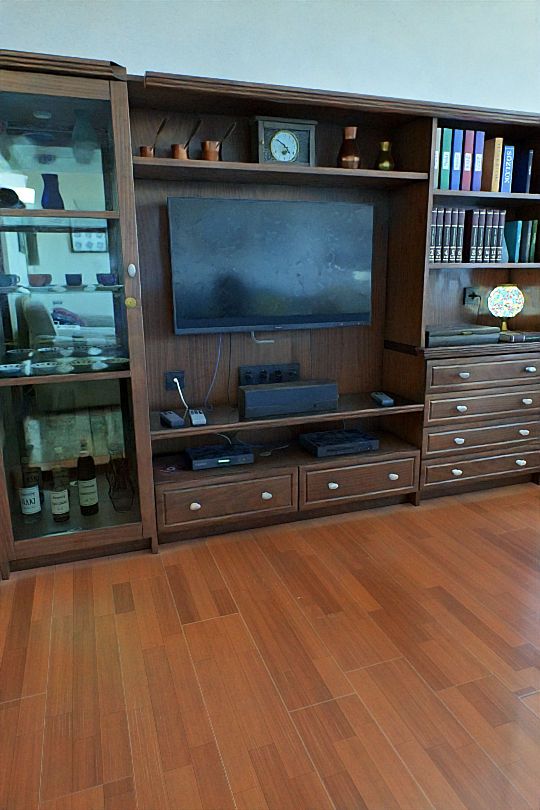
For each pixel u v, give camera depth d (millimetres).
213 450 2350
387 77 2449
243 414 2251
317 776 1205
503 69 2631
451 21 2490
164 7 2096
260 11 2213
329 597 1864
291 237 2299
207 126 2213
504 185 2494
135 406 1983
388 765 1231
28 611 1802
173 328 2348
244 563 2086
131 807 1140
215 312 2262
